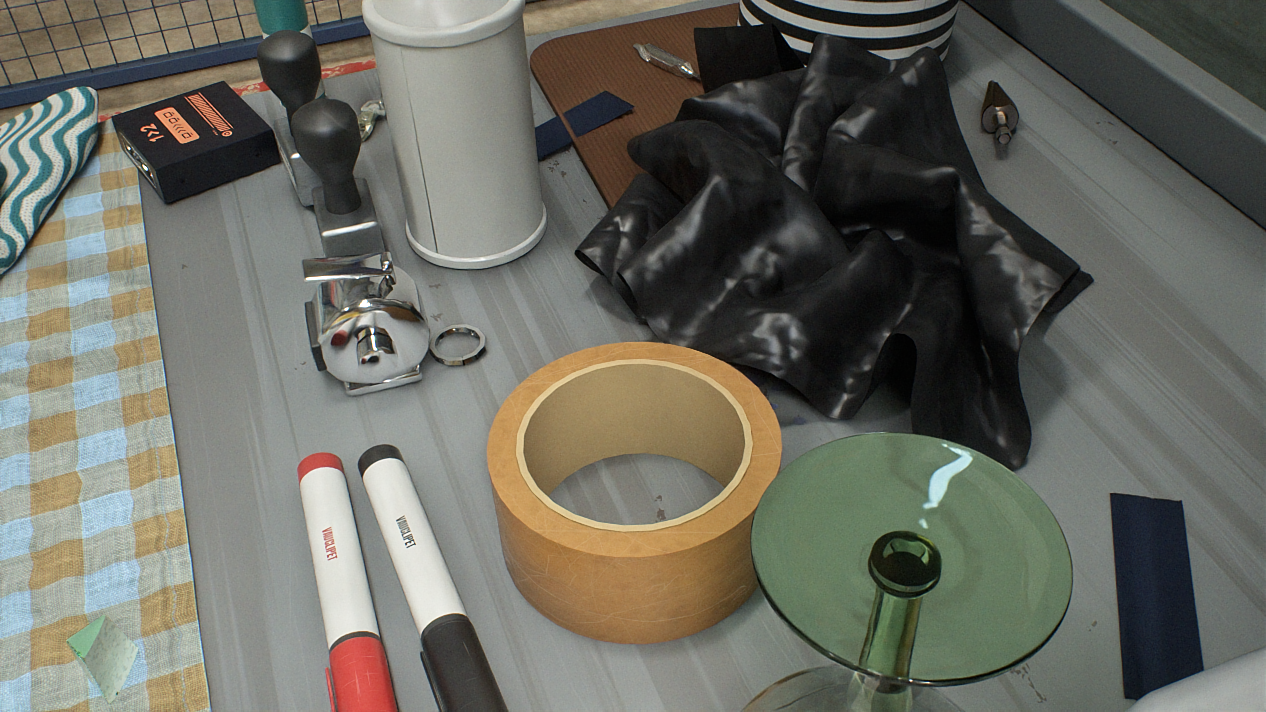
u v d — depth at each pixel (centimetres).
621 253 52.6
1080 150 61.7
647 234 53.5
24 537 44.7
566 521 38.5
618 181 60.2
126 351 52.3
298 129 50.6
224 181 61.9
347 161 51.8
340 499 43.9
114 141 64.9
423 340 49.1
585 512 45.0
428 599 40.2
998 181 59.9
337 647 39.0
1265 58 59.7
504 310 53.8
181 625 41.6
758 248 50.6
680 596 39.1
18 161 60.6
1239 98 57.4
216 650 41.0
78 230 59.1
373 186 61.4
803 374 46.7
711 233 49.0
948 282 48.4
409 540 42.1
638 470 46.4
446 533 44.4
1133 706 18.1
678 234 48.3
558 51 70.2
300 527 44.9
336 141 50.7
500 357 51.5
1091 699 38.5
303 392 50.3
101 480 46.7
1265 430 46.9
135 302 54.8
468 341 52.3
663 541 37.8
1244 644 39.8
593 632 40.5
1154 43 61.5
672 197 55.8
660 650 40.4
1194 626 40.3
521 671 40.0
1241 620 40.5
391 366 48.1
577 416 44.7
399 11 48.5
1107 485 45.1
